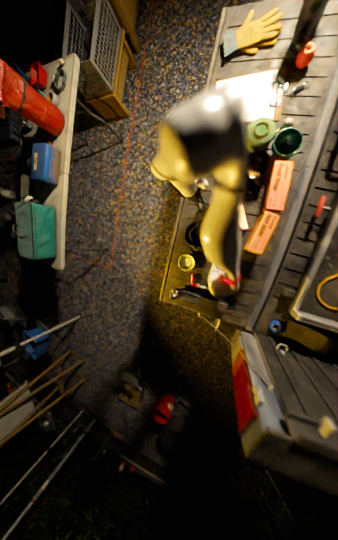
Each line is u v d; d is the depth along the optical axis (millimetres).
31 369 4093
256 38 486
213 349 1805
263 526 1345
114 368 2550
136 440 2858
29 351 2198
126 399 2554
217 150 157
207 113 135
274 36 468
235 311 810
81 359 2824
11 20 1566
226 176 212
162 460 2843
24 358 4083
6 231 2873
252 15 470
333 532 1539
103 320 2350
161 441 2242
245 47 512
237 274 416
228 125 141
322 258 548
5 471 3343
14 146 2254
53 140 1068
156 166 382
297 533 1739
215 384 1915
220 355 1792
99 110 1463
